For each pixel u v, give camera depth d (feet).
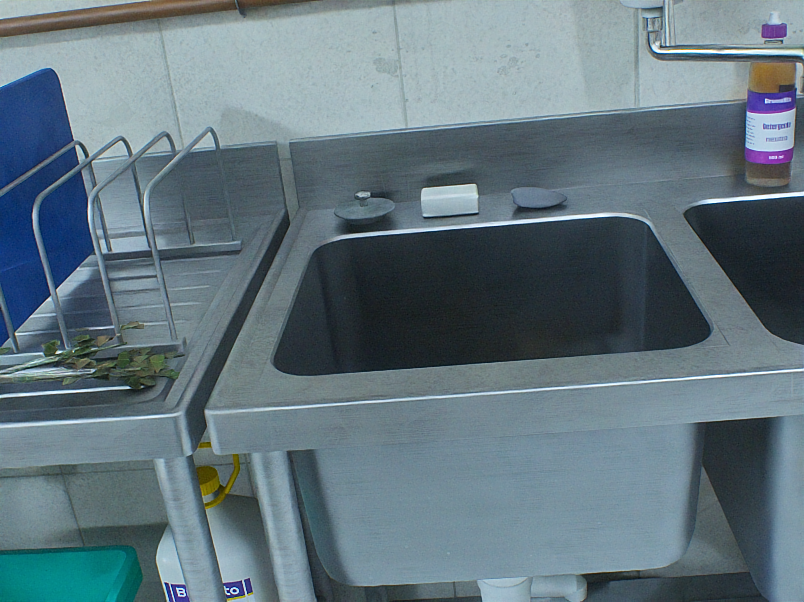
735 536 3.535
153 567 5.423
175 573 4.270
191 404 2.760
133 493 5.213
